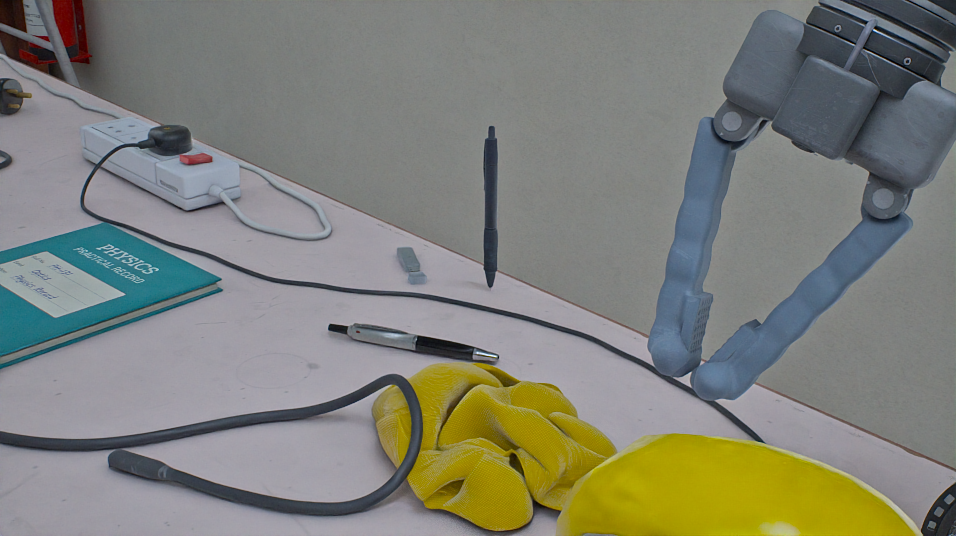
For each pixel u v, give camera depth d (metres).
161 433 0.763
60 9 2.793
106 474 0.730
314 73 2.210
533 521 0.693
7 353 0.854
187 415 0.798
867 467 0.753
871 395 1.485
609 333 0.926
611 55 1.658
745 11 1.477
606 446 0.731
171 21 2.561
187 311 0.949
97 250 1.031
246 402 0.815
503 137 1.869
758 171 1.525
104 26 2.807
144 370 0.855
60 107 1.498
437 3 1.902
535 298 0.984
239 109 2.445
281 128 2.345
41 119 1.446
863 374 1.486
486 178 0.954
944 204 1.347
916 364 1.427
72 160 1.301
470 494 0.681
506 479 0.682
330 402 0.790
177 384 0.837
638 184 1.683
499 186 1.906
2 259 1.009
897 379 1.452
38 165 1.282
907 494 0.726
